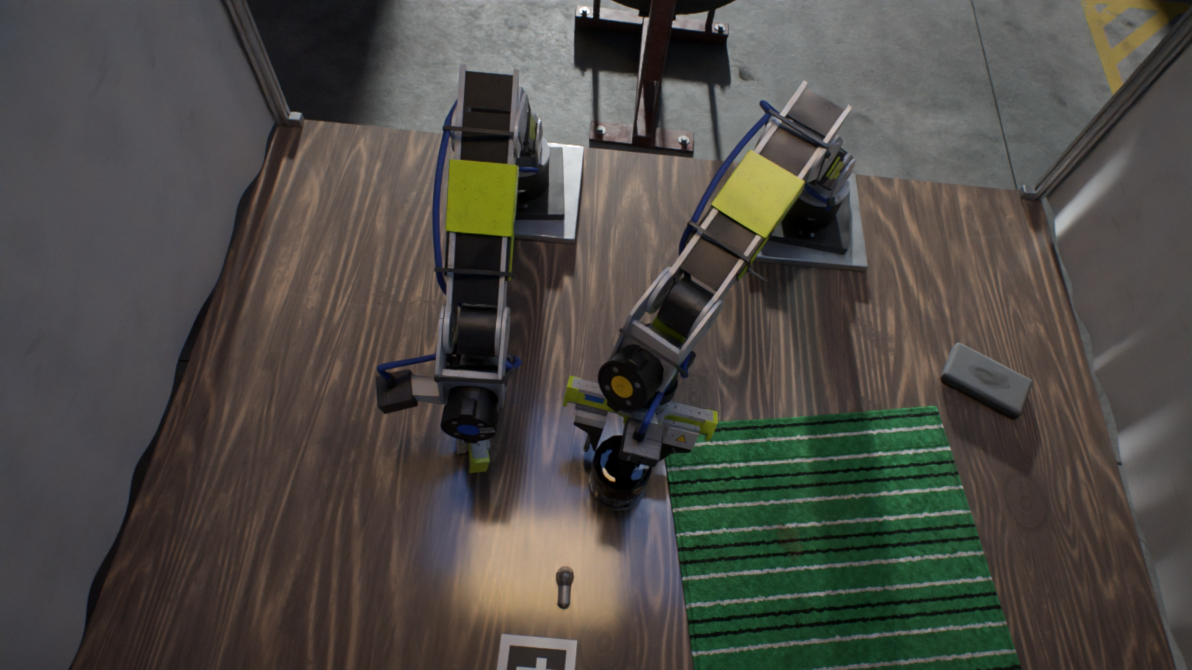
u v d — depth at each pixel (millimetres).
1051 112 2500
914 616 943
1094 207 1181
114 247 877
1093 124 1166
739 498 1001
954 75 2555
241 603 896
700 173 1283
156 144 930
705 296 784
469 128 758
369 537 945
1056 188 1289
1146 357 1049
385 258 1151
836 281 1193
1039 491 1043
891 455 1048
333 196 1201
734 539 974
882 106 2454
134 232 911
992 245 1253
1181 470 968
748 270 803
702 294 785
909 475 1036
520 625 907
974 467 1053
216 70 1052
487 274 781
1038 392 1120
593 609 923
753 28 2597
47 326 772
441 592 919
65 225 791
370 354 1069
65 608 839
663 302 787
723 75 2471
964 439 1073
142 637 871
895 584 961
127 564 908
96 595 1562
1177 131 1026
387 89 2328
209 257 1081
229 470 973
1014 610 960
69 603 849
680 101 2397
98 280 851
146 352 955
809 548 975
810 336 1139
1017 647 938
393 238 1170
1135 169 1099
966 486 1038
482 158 772
